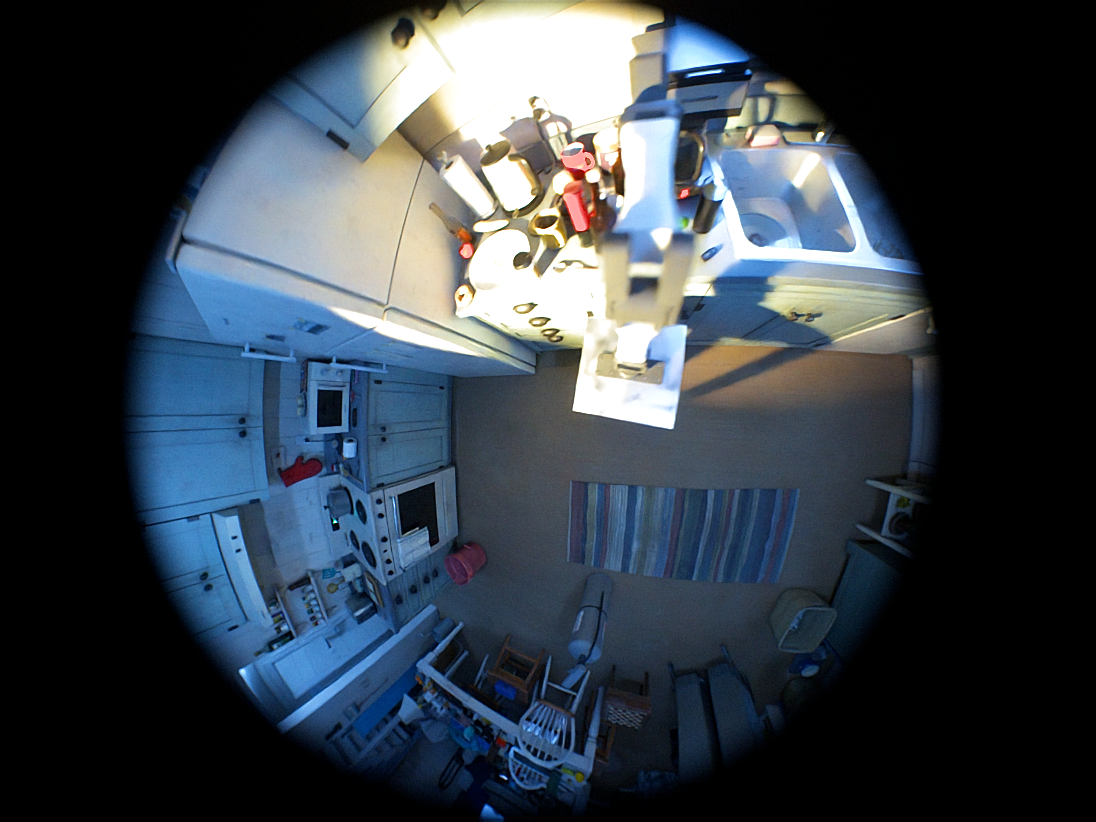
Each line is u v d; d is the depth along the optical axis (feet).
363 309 1.545
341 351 2.635
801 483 2.717
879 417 1.901
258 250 0.753
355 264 1.403
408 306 1.977
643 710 2.714
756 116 0.833
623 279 0.633
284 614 2.534
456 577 5.536
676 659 3.460
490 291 2.211
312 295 1.145
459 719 3.554
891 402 1.751
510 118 1.421
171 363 1.247
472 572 5.274
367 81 0.552
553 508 5.103
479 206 2.206
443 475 5.826
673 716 3.141
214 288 0.654
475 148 1.759
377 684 4.136
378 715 3.692
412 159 1.608
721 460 3.522
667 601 3.776
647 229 0.505
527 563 5.414
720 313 2.171
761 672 2.403
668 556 3.862
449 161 1.685
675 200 1.426
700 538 3.594
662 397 1.784
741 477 3.319
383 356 3.107
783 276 1.084
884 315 0.995
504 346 3.823
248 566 1.852
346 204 1.192
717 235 1.301
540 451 5.265
